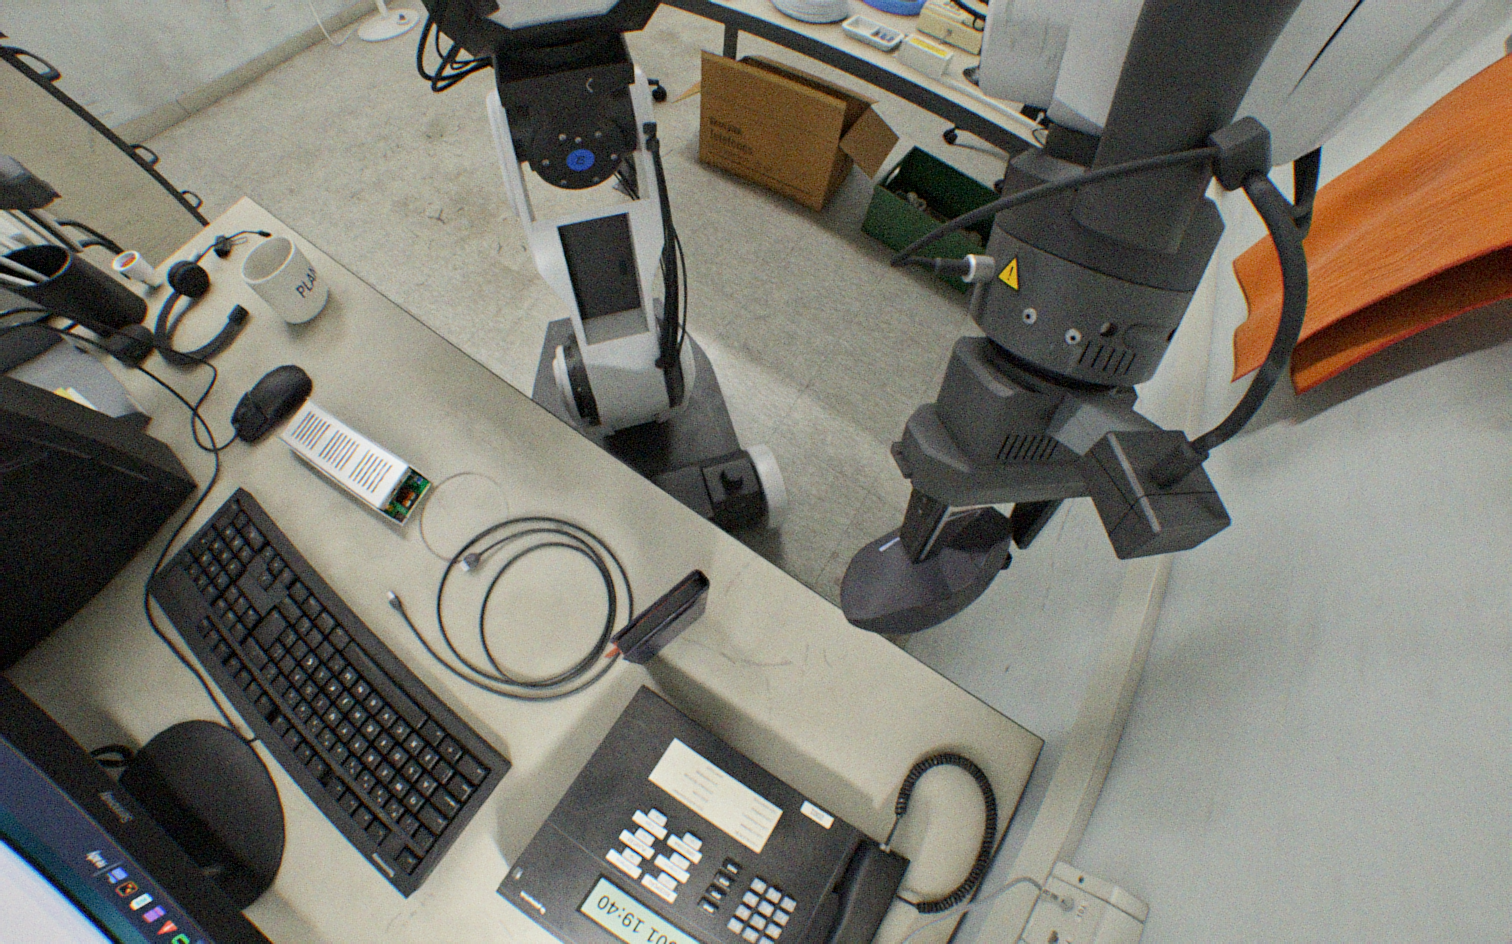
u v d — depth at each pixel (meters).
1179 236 0.132
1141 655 0.450
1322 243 0.387
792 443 1.422
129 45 1.621
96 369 0.561
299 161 1.738
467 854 0.421
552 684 0.486
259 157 1.745
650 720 0.454
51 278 0.500
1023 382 0.213
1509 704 0.205
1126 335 0.172
